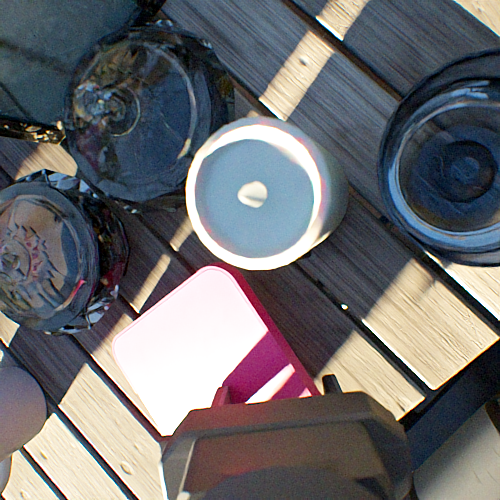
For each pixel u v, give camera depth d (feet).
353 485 0.475
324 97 0.929
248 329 0.886
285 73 0.947
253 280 1.025
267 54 0.954
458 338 0.904
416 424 2.745
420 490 1.400
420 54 0.864
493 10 1.535
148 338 1.045
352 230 0.943
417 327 0.926
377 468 0.553
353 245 0.946
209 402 0.997
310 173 0.647
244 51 0.969
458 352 0.907
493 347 2.560
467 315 0.894
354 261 0.950
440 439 2.711
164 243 1.107
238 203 0.695
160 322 1.010
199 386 1.000
